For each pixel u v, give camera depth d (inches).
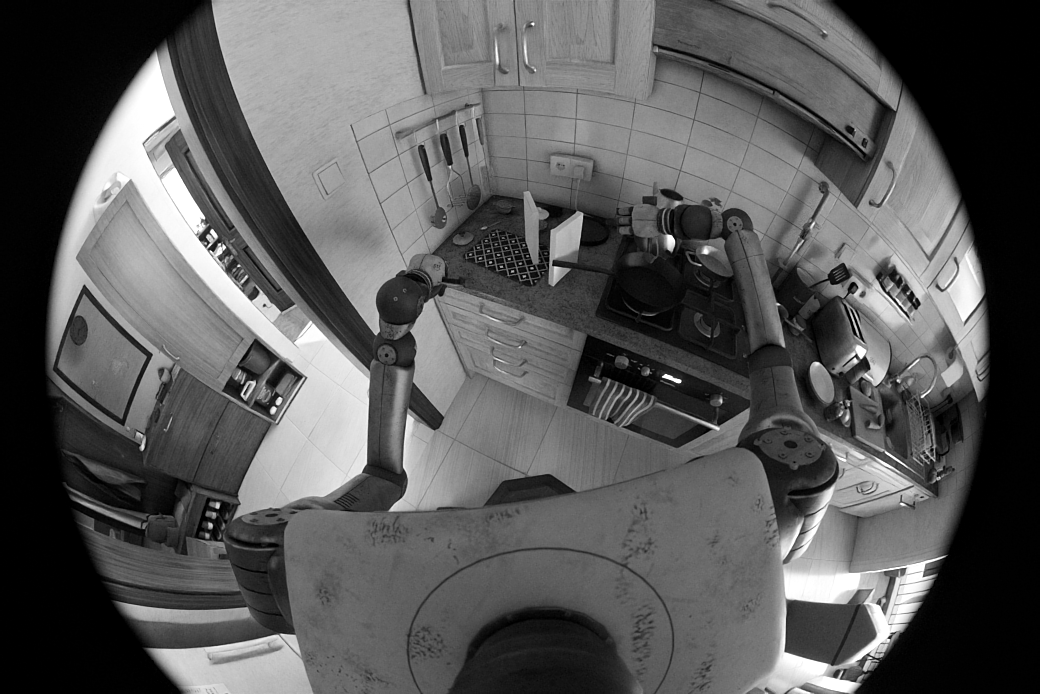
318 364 72.05
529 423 60.96
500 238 38.83
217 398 42.46
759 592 2.84
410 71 18.96
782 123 14.78
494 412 62.68
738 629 2.51
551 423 60.68
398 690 2.36
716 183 27.06
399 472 18.74
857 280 19.47
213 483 40.99
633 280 30.78
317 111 13.83
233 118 7.50
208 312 34.68
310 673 2.14
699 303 31.08
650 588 3.45
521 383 55.26
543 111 29.97
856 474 22.26
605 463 55.28
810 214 20.68
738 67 8.88
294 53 7.96
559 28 12.67
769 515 3.69
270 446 58.56
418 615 3.38
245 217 13.20
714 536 3.74
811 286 25.86
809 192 18.69
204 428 38.85
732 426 33.02
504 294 33.19
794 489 4.72
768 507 3.79
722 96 17.18
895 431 18.03
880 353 19.04
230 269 91.97
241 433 50.94
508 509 4.87
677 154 26.97
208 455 39.96
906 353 16.39
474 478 55.27
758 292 14.44
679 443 43.17
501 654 2.24
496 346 47.09
